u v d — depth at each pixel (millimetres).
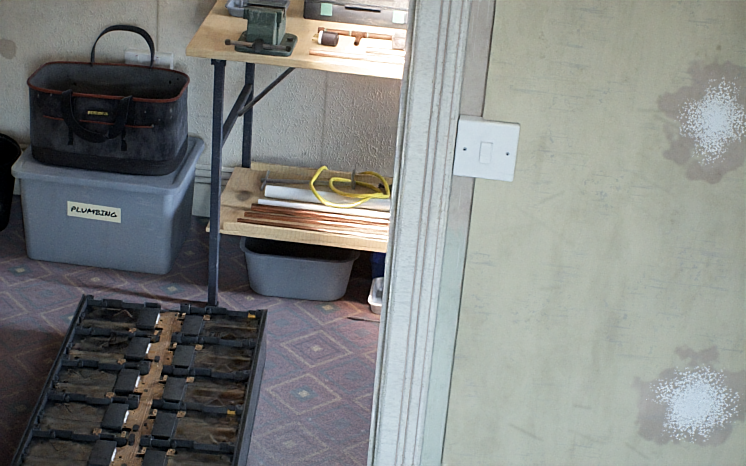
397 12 4061
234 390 3615
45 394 3504
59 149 4285
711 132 2038
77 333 3805
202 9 4466
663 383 2227
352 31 4000
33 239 4386
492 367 2249
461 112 2084
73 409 3496
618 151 2067
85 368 3659
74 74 4453
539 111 2054
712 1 1955
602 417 2267
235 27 4009
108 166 4284
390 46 3960
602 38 1996
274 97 4569
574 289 2173
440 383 2290
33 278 4322
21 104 4679
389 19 4081
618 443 2285
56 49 4580
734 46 1979
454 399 2283
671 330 2185
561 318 2197
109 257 4385
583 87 2031
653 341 2197
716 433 2256
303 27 4049
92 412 3491
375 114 4555
